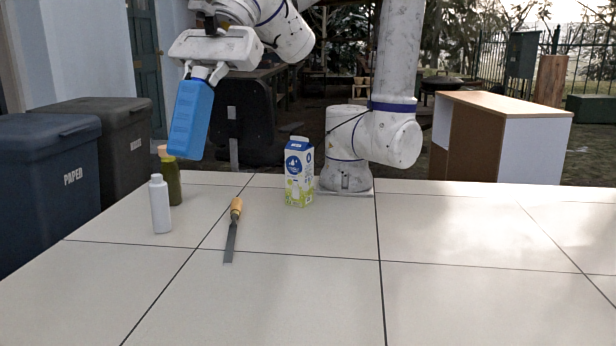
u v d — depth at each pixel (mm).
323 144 4979
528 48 6925
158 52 4099
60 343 756
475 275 974
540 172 2183
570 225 1234
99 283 939
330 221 1257
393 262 1029
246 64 764
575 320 820
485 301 878
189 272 984
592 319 823
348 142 1389
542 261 1035
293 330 791
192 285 933
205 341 762
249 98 2478
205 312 842
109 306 860
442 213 1315
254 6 833
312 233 1180
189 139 744
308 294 901
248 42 763
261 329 793
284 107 7563
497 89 7946
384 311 846
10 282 942
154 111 4106
